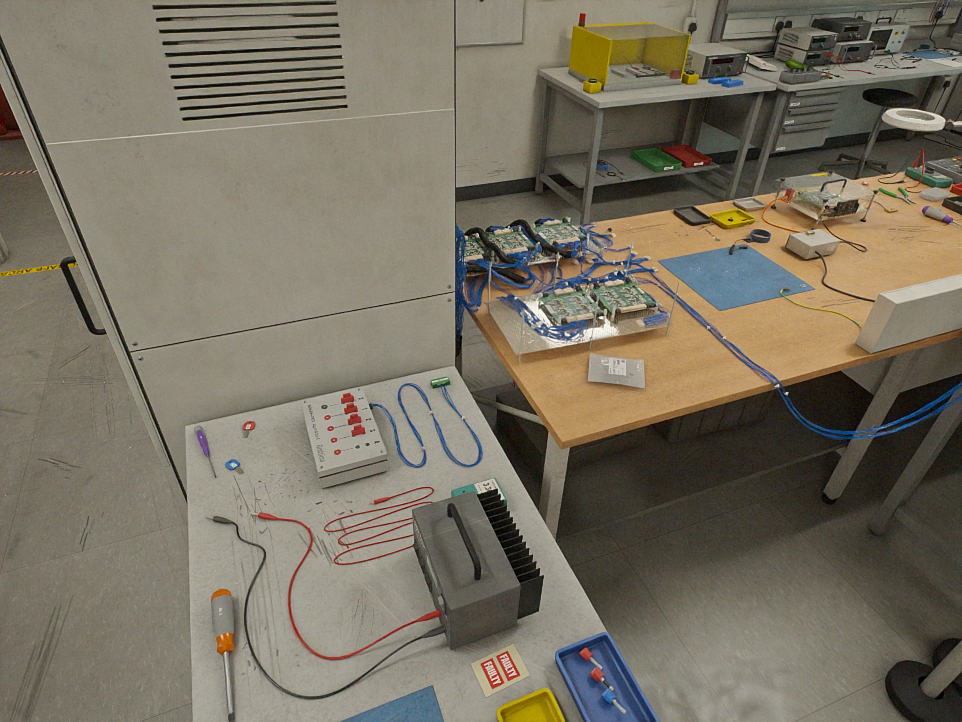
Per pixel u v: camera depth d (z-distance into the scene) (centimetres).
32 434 237.8
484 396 220.7
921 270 192.5
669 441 204.2
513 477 121.8
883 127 530.2
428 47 109.6
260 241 118.1
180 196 108.3
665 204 423.4
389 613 98.7
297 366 137.5
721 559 201.2
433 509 100.9
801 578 196.6
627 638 179.4
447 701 88.5
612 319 160.3
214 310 122.7
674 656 175.6
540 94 397.4
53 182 100.5
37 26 88.7
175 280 116.4
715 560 200.9
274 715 86.5
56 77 92.7
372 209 122.9
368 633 96.1
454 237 133.6
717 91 355.1
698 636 180.5
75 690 164.8
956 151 521.8
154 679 167.4
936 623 186.0
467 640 93.8
